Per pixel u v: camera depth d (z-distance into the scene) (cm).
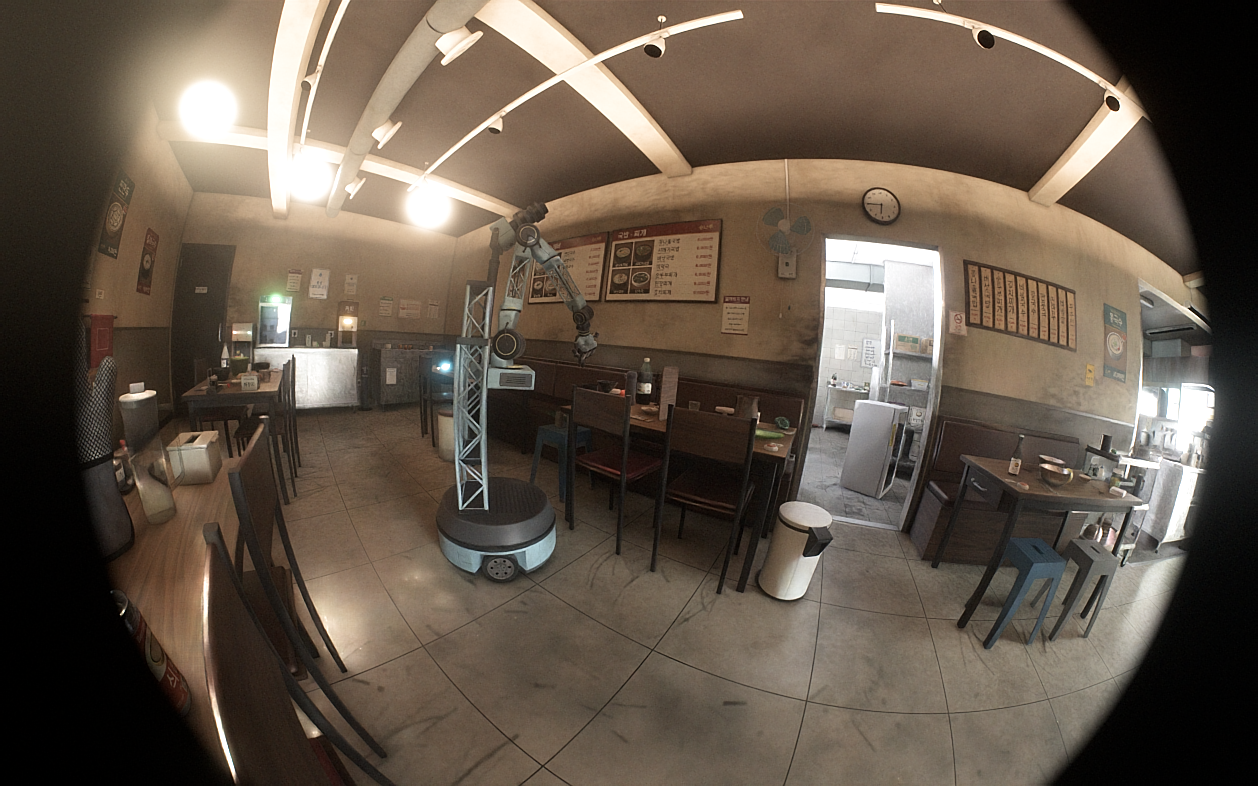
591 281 299.3
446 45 73.5
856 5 50.4
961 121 83.3
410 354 366.0
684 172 241.3
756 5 71.2
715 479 156.6
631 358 281.3
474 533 112.2
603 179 278.6
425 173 210.8
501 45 101.2
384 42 67.9
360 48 62.8
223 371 79.9
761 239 219.4
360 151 138.8
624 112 166.1
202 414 125.5
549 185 291.9
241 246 150.3
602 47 112.0
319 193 208.0
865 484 241.8
